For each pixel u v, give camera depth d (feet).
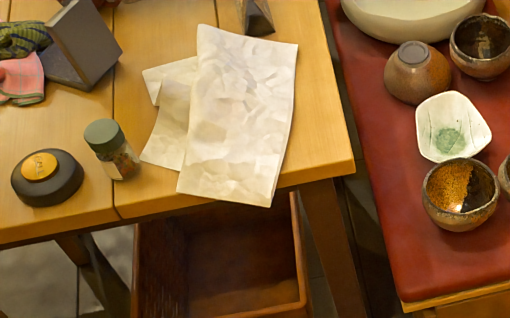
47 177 2.756
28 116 3.046
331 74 3.170
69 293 5.234
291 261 5.340
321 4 6.901
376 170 3.978
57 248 5.440
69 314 5.143
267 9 3.342
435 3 4.678
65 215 2.775
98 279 5.295
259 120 2.936
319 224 3.357
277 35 3.304
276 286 5.227
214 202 3.117
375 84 4.325
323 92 3.112
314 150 2.940
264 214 5.464
